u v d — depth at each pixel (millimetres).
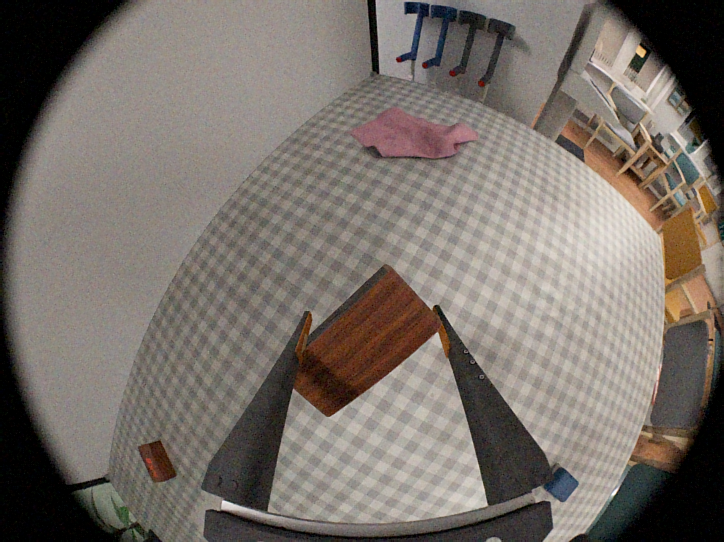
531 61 449
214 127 346
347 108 574
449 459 290
